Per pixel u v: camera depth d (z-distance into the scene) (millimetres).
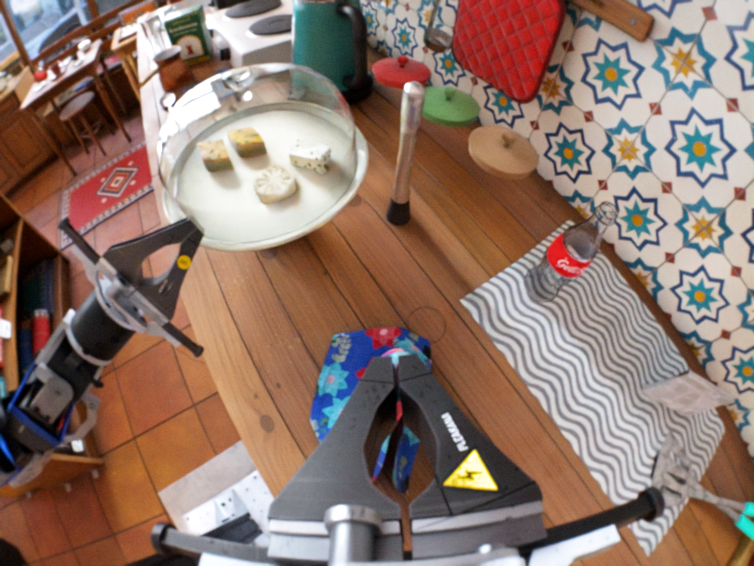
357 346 374
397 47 670
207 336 374
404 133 337
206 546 77
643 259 425
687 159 296
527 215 494
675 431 333
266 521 591
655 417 344
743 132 211
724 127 231
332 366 367
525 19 343
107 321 213
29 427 179
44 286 1146
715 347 347
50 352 191
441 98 413
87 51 1338
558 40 364
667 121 297
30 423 177
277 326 387
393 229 464
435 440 110
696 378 280
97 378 227
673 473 298
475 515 81
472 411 352
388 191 498
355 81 522
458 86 590
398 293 417
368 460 114
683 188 319
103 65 1568
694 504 277
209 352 365
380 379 138
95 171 1715
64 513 783
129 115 2032
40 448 190
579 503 297
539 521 77
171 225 253
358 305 406
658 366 380
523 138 388
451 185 512
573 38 344
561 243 336
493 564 58
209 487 620
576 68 369
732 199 259
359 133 412
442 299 416
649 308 427
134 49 1392
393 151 543
